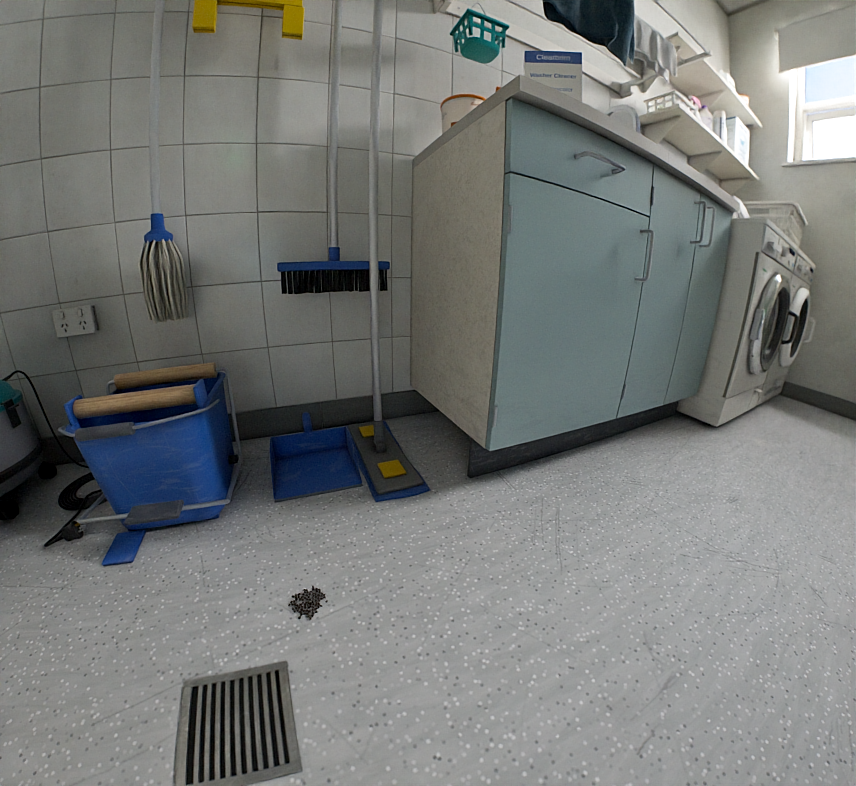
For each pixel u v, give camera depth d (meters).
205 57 0.572
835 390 1.256
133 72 0.512
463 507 0.725
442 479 0.830
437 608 0.476
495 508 0.721
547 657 0.388
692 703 0.288
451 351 0.842
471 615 0.463
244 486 0.758
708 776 0.204
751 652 0.330
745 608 0.404
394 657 0.394
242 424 0.966
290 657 0.379
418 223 0.926
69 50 0.414
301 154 0.779
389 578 0.532
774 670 0.294
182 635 0.378
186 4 0.488
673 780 0.211
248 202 0.772
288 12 0.537
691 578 0.487
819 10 0.736
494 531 0.649
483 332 0.691
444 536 0.636
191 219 0.724
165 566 0.493
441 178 0.756
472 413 0.782
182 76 0.570
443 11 0.721
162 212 0.685
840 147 1.068
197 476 0.573
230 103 0.650
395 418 1.186
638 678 0.338
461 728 0.302
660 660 0.356
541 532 0.642
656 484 0.784
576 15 0.506
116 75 0.496
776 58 1.049
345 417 1.107
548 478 0.832
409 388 1.181
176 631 0.381
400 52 0.755
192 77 0.581
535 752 0.270
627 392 0.896
